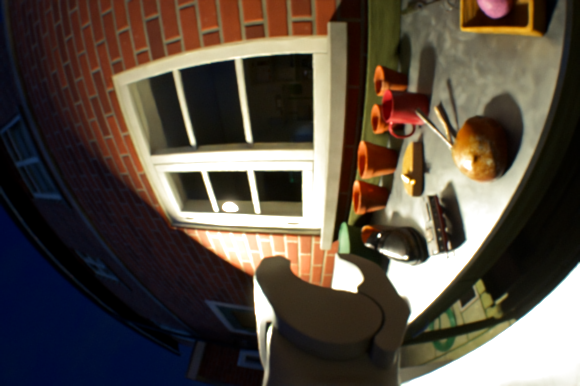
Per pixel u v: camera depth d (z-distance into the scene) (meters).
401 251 0.475
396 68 0.561
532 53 0.113
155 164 0.994
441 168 0.385
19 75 0.583
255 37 0.582
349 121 0.729
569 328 0.069
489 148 0.202
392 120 0.457
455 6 0.218
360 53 0.577
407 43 0.462
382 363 0.064
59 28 0.485
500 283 0.610
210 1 0.505
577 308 0.068
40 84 0.657
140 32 0.562
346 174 0.868
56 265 2.247
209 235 1.222
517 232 0.265
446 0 0.242
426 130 0.441
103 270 2.774
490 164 0.206
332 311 0.091
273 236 1.156
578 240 0.270
